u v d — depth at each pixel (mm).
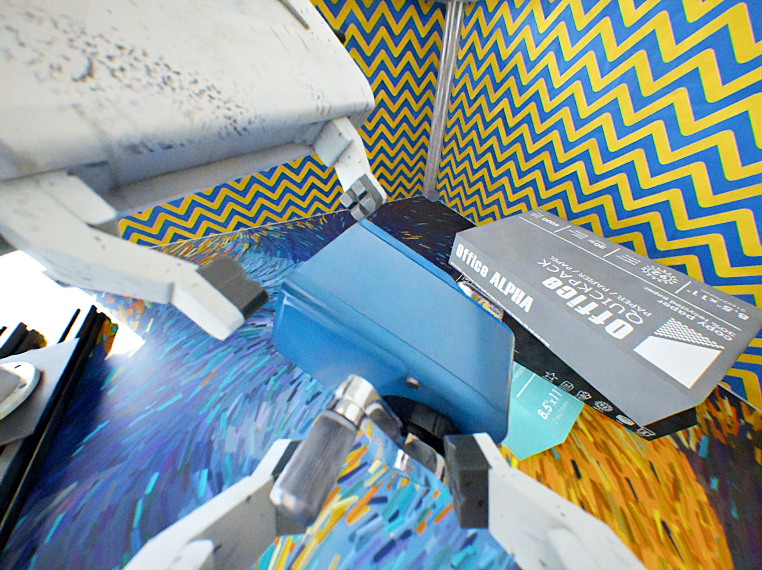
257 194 772
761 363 404
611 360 237
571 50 501
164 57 63
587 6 461
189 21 71
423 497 327
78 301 569
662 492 337
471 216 896
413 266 113
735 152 367
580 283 296
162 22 65
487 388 90
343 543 294
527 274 306
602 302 273
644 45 414
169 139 60
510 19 585
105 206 51
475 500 66
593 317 256
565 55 512
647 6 399
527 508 56
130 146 54
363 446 368
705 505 328
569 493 334
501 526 62
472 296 131
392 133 844
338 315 83
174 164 79
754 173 358
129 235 689
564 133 556
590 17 462
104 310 551
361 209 129
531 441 319
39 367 400
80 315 489
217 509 54
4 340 442
